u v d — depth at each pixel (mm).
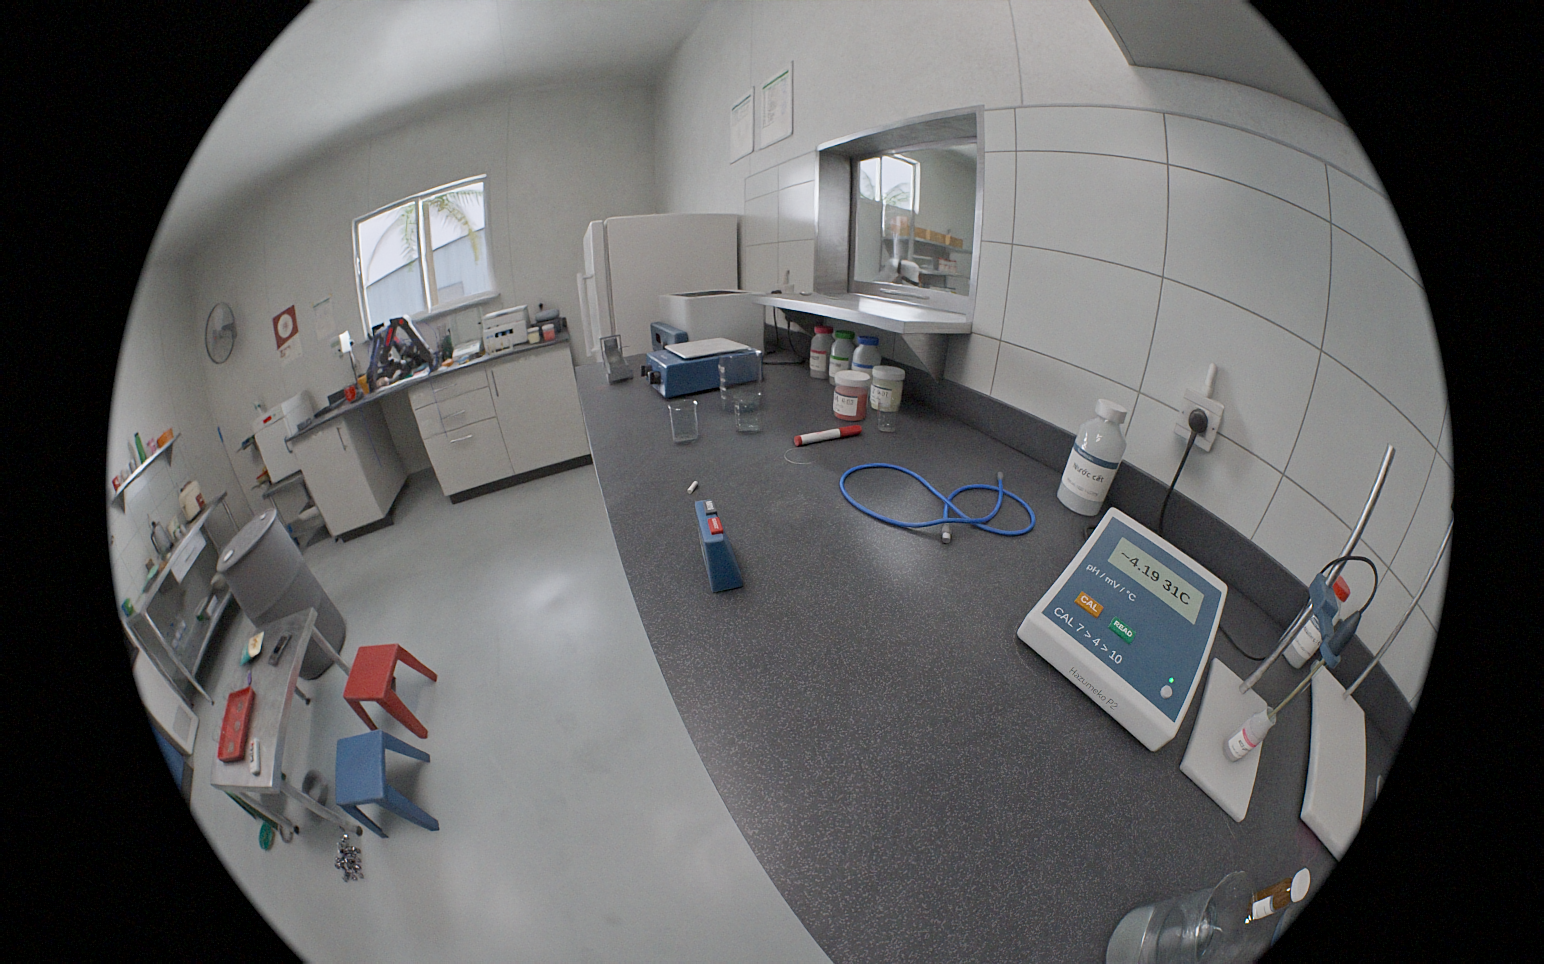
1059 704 252
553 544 1769
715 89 1196
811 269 1111
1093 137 314
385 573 1421
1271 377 216
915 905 136
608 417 811
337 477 1377
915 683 294
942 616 356
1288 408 198
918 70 500
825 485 568
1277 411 218
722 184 1426
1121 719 209
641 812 785
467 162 1430
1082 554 331
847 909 140
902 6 398
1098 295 452
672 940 463
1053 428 601
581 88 1532
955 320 702
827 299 925
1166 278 332
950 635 335
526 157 1661
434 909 287
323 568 1319
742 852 711
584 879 571
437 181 1373
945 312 846
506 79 1094
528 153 1651
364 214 1120
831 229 1038
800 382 1010
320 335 1281
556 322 2170
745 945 471
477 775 749
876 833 187
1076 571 318
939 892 141
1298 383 171
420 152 1154
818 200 968
